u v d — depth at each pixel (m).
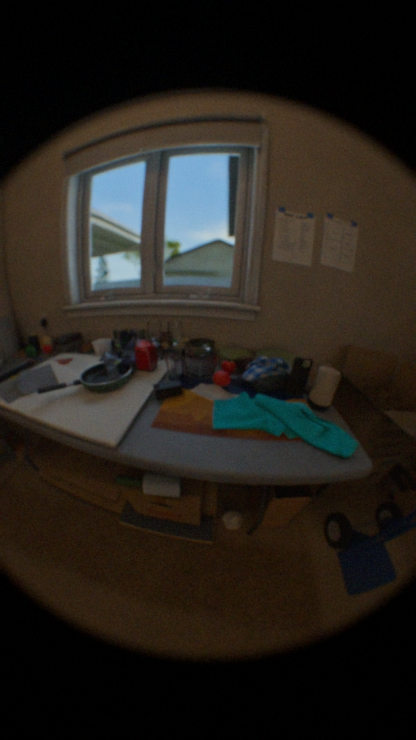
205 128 0.401
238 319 0.915
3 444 0.747
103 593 0.367
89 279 0.967
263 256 0.747
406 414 0.508
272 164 0.499
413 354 0.831
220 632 0.292
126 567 0.500
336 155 0.400
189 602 0.402
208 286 0.951
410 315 0.723
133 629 0.266
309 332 0.897
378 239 0.578
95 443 0.361
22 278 0.854
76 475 0.807
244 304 0.886
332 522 0.628
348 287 0.744
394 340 0.821
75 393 0.510
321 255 0.695
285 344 0.948
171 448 0.382
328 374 0.480
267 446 0.400
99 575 0.433
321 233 0.641
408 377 0.709
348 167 0.420
